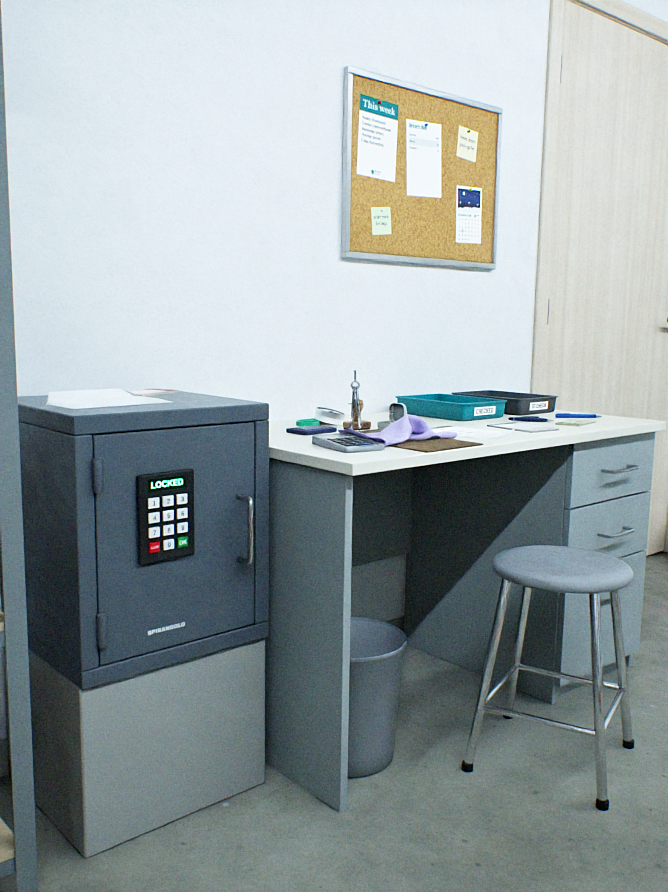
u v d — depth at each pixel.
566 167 2.968
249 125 2.092
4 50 1.694
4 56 1.696
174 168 1.973
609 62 3.058
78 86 1.801
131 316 1.948
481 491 2.381
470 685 2.374
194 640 1.681
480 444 1.865
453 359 2.700
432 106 2.481
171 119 1.952
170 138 1.957
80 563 1.493
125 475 1.531
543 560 1.907
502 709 1.882
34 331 1.805
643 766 1.953
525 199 2.838
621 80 3.122
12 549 1.352
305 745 1.820
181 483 1.598
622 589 2.394
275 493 1.821
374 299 2.442
